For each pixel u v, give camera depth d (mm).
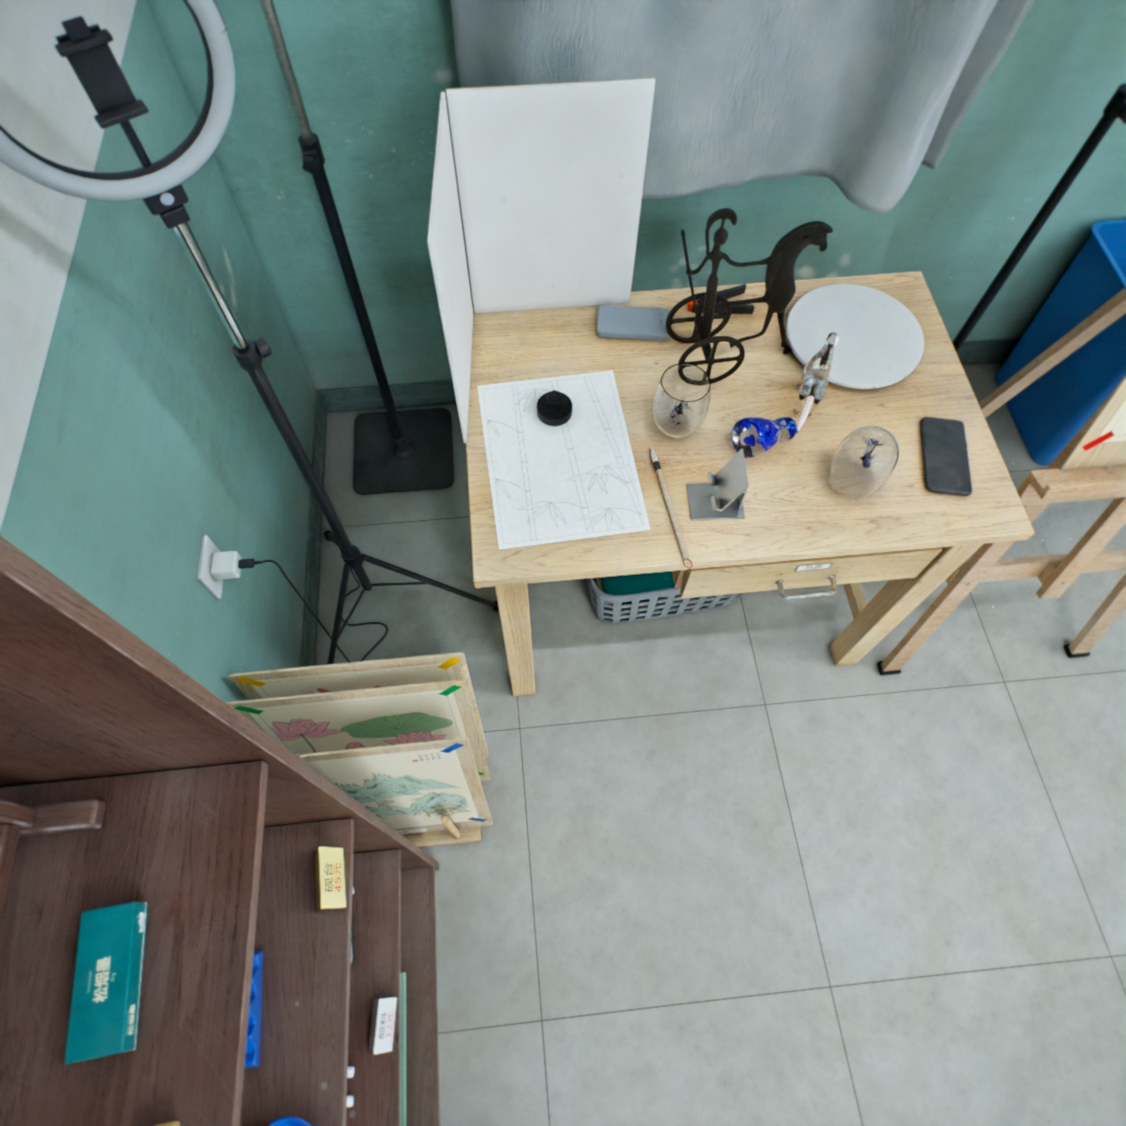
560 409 1326
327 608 1959
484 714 1837
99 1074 589
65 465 924
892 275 1515
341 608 1679
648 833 1718
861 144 1399
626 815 1735
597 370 1398
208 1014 607
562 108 1123
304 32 1346
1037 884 1680
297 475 1898
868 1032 1550
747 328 1448
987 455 1320
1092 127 1675
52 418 907
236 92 1424
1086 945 1627
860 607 1778
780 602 1980
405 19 1343
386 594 1979
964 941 1627
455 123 1127
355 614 1953
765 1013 1563
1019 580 2015
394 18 1340
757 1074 1516
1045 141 1693
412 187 1629
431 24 1354
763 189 1722
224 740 632
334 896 938
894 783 1774
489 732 1818
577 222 1300
